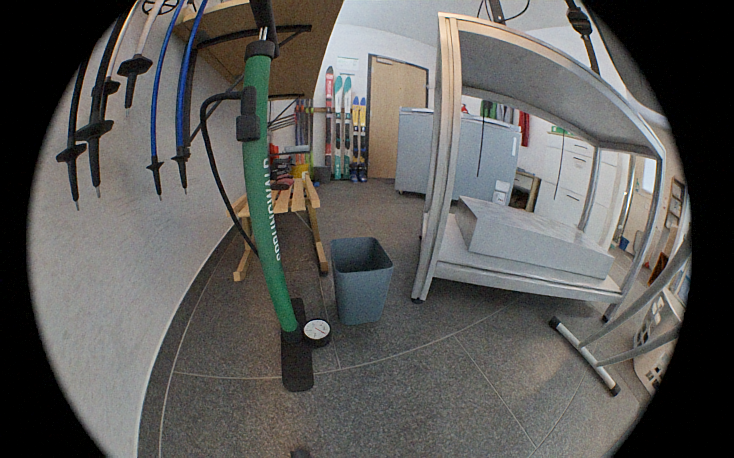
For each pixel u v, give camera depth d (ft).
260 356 1.072
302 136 6.884
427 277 1.476
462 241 1.736
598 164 1.124
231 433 0.521
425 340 1.276
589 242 1.132
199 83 1.087
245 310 1.442
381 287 1.249
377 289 1.251
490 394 0.783
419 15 3.574
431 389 0.910
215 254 1.985
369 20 4.416
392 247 2.618
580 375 0.549
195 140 1.388
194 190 1.526
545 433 0.334
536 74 0.715
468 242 1.573
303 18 0.791
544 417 0.448
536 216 1.776
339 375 1.023
